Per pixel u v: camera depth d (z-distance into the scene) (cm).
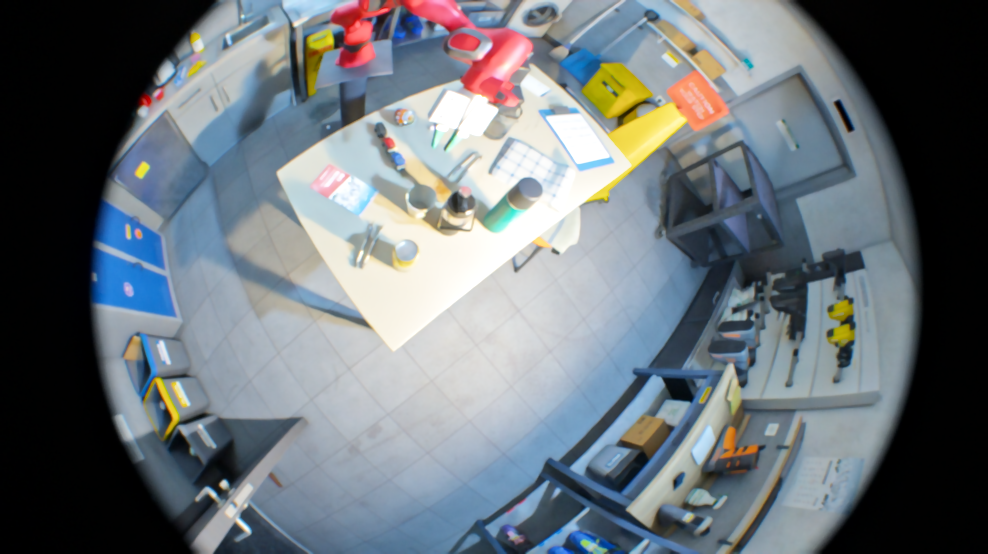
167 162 49.0
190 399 67.1
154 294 56.6
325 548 92.9
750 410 124.6
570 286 184.0
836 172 85.7
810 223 139.0
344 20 49.7
